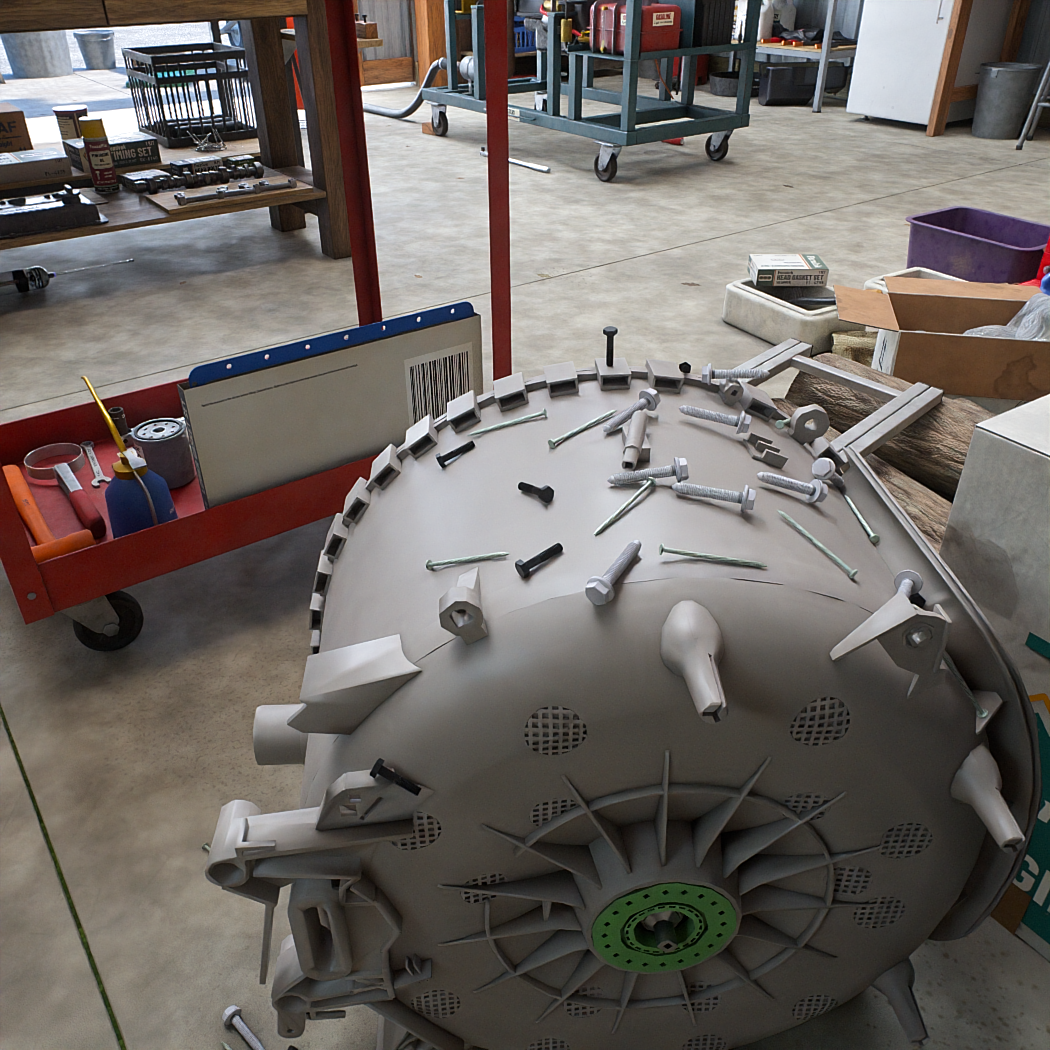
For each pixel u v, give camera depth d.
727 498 0.590
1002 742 0.633
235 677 1.228
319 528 1.534
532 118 3.848
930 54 4.292
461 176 3.733
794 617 0.533
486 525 0.616
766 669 0.526
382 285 2.587
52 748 1.123
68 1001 0.856
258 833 0.568
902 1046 0.817
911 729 0.558
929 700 0.562
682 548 0.553
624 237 2.976
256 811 0.594
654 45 3.355
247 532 1.274
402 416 1.362
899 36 4.382
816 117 4.847
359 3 5.570
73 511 1.356
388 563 0.663
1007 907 0.902
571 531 0.578
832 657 0.531
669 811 0.603
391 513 0.716
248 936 0.911
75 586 1.159
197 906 0.939
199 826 1.023
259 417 1.225
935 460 1.549
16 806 1.049
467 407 0.734
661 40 3.364
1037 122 4.233
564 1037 0.709
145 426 1.399
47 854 0.994
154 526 1.189
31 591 1.125
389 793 0.550
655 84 5.765
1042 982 0.866
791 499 0.637
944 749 0.574
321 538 1.508
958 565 0.832
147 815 1.037
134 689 1.210
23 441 1.471
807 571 0.558
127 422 1.557
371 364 1.292
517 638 0.531
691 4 3.381
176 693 1.203
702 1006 0.701
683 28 3.445
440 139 4.401
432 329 1.327
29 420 1.462
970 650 0.595
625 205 3.322
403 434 1.378
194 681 1.222
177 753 1.115
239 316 2.385
